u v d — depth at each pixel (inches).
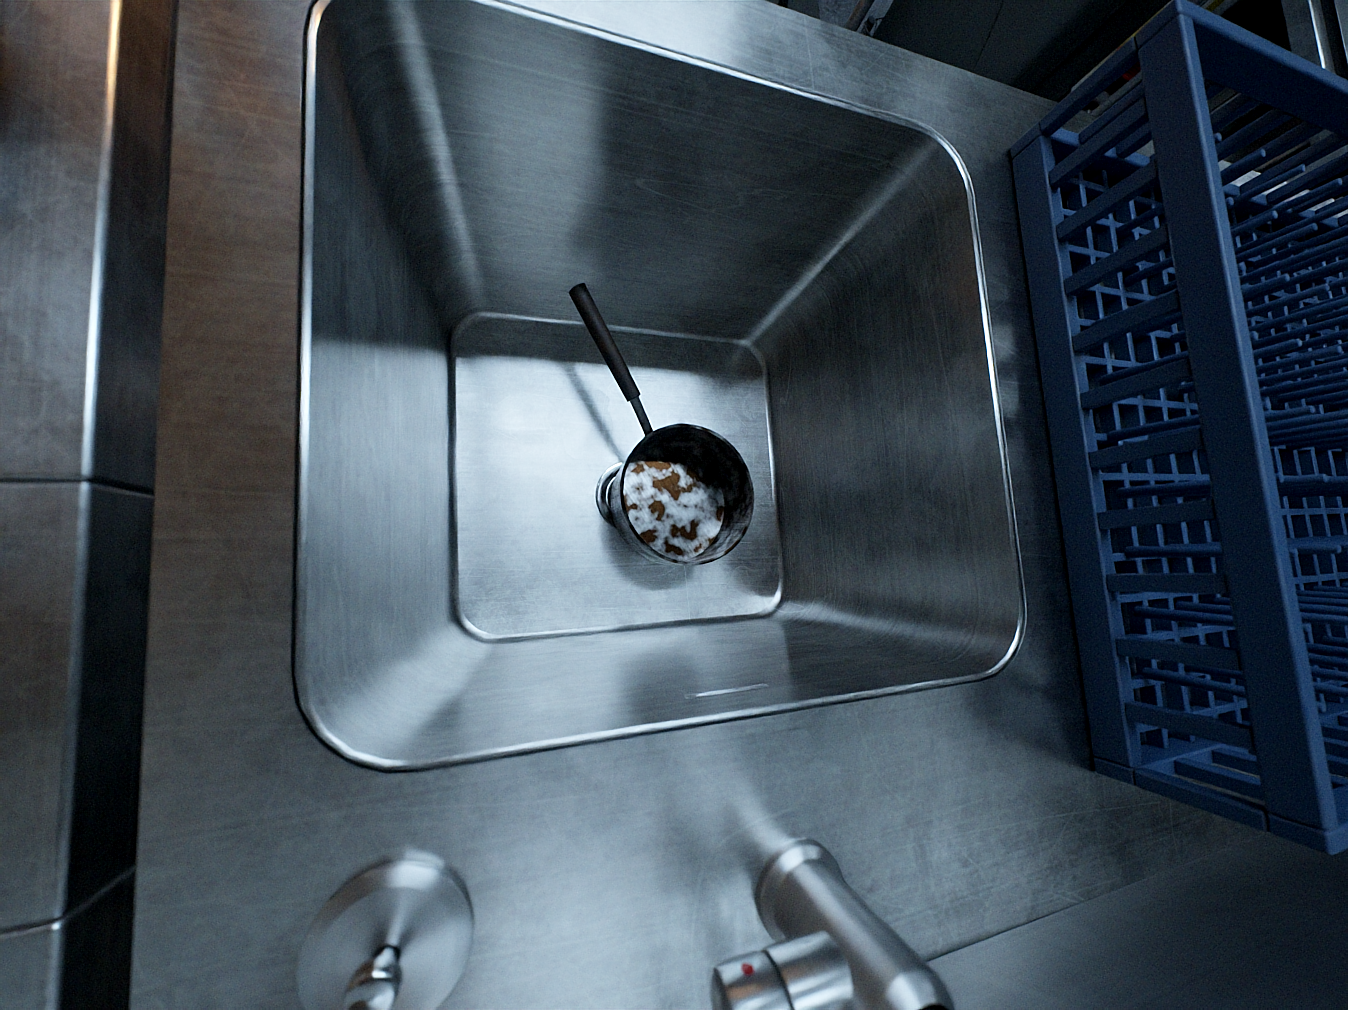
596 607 19.64
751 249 16.84
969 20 42.16
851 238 16.26
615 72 10.78
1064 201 14.08
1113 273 11.43
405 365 13.01
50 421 6.72
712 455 20.53
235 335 7.49
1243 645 9.34
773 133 12.50
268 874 6.89
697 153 12.94
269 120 7.97
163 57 8.44
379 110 10.65
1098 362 13.02
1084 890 11.44
